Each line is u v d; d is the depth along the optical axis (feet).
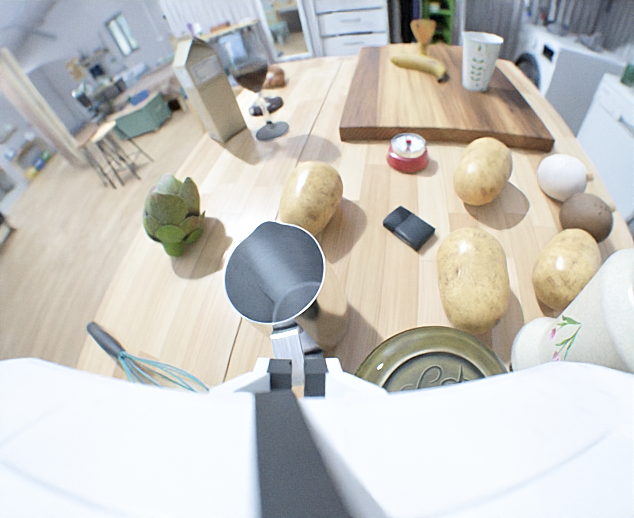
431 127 1.222
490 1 3.912
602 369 0.166
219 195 1.343
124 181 7.867
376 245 1.005
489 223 0.966
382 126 1.281
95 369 0.891
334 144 1.408
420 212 1.054
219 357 0.862
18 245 8.243
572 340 0.331
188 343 0.908
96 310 4.859
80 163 9.225
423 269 0.916
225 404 0.169
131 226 6.226
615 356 0.224
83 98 12.656
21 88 5.316
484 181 0.868
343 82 1.896
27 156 13.711
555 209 0.939
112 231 6.348
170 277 1.098
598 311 0.264
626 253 0.260
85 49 11.758
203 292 1.023
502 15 4.116
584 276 0.558
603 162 2.614
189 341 0.912
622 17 2.410
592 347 0.274
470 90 1.405
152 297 1.055
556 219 0.912
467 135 1.205
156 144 8.890
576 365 0.195
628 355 0.204
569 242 0.633
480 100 1.323
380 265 0.956
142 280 1.122
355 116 1.370
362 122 1.323
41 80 12.937
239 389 0.240
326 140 1.443
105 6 9.277
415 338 0.539
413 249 0.967
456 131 1.203
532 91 1.528
